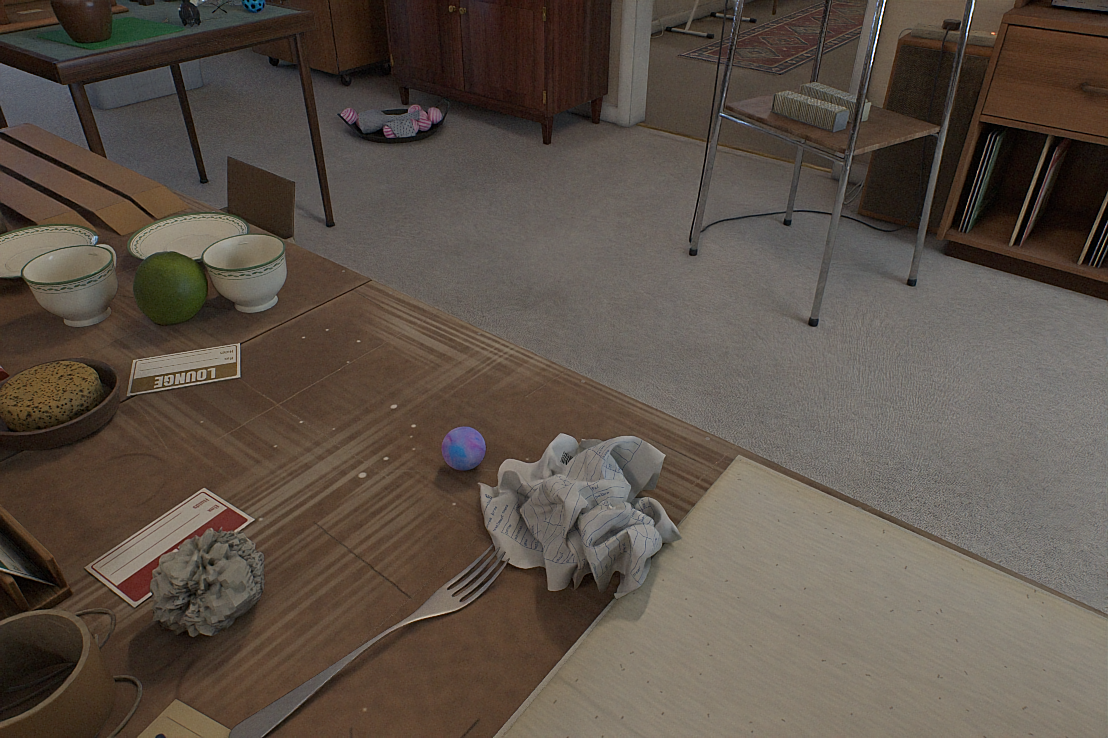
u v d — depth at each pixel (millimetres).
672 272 2503
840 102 2208
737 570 547
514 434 699
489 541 597
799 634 504
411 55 3677
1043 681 478
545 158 3312
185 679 501
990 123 2478
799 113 2195
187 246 979
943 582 539
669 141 3489
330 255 2586
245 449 681
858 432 1865
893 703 466
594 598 554
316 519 614
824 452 1806
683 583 537
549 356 2116
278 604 549
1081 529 1616
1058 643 500
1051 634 506
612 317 2280
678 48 4845
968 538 1595
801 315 2295
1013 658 491
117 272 937
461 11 3347
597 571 522
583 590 560
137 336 825
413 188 3044
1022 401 1966
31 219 1018
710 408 1936
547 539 562
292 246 995
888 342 2181
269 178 2070
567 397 743
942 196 2646
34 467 661
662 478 654
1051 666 486
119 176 1137
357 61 4098
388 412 723
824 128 2141
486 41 3363
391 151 3370
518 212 2869
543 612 544
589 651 494
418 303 883
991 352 2143
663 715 459
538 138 3512
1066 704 466
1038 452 1810
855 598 527
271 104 3893
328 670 498
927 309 2326
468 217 2831
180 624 510
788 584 537
